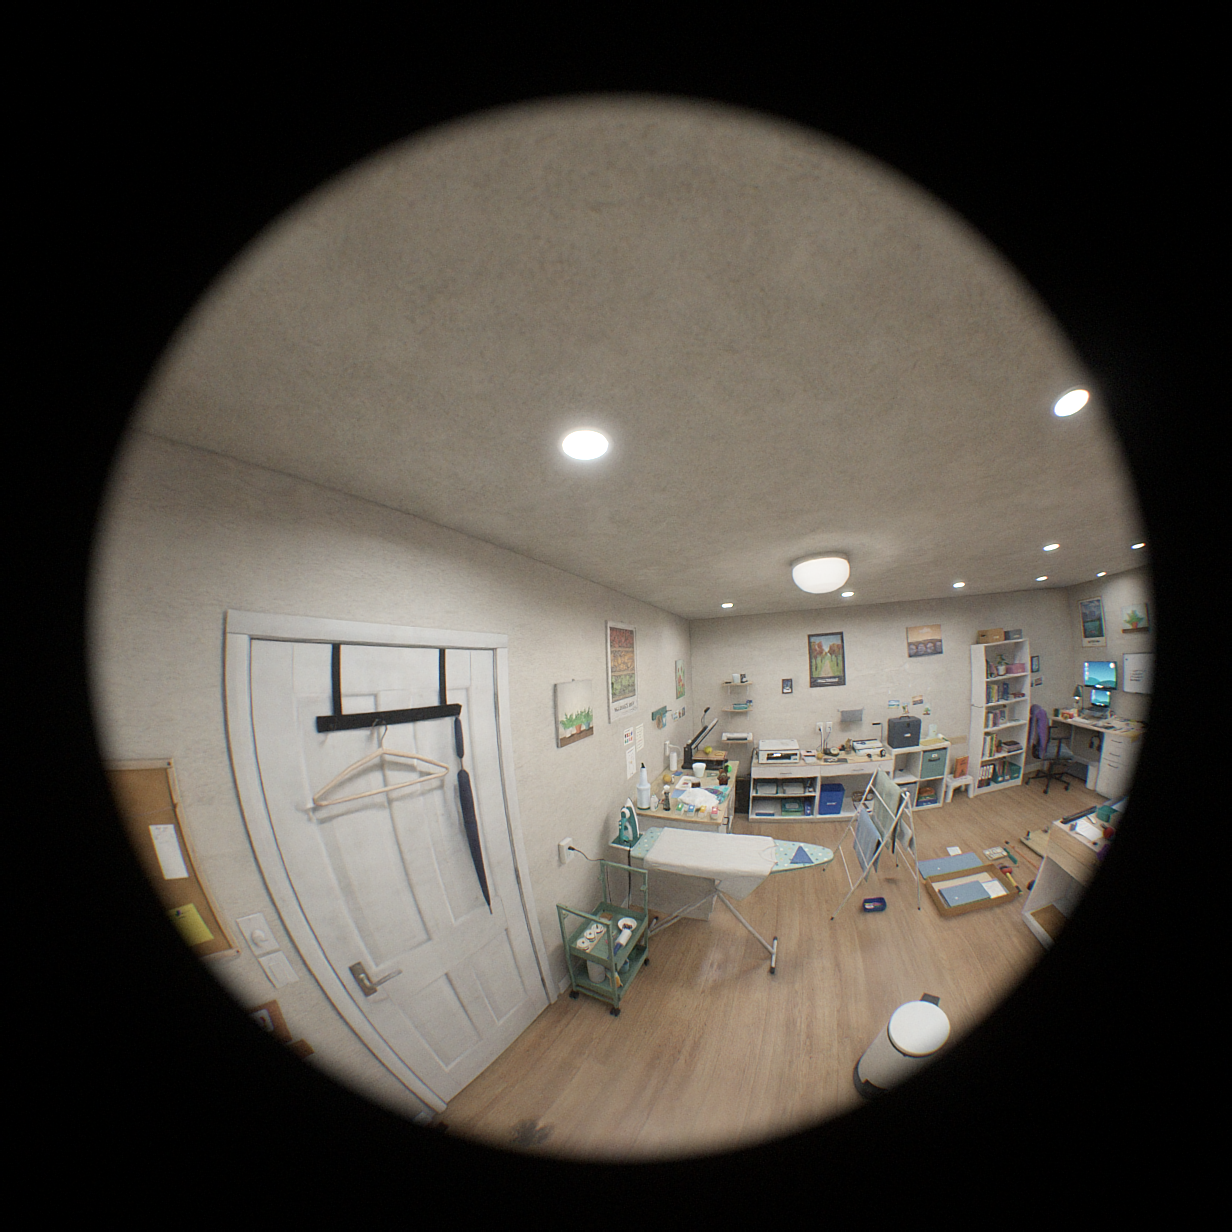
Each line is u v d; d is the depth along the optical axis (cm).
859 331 23.8
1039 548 72.8
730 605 277.8
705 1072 42.9
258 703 37.2
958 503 61.6
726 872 117.0
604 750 172.7
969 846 119.8
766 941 122.0
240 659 33.9
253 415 23.4
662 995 94.0
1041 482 33.3
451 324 25.5
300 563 48.3
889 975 61.2
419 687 78.7
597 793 160.8
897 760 254.9
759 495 79.4
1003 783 158.1
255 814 29.5
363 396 32.5
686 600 248.6
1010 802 131.9
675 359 36.3
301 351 18.8
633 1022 76.7
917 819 192.0
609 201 12.5
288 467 40.4
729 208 12.2
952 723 225.2
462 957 63.1
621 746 192.7
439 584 87.8
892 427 41.5
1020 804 119.4
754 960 108.8
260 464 34.9
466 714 94.5
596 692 170.9
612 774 178.5
